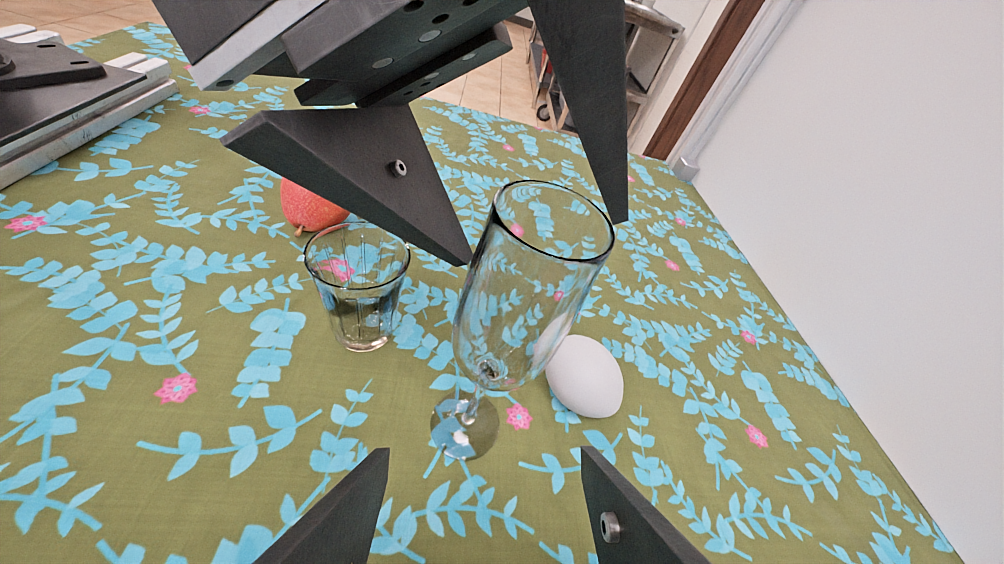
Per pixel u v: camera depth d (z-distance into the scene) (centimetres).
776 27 61.4
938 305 37.1
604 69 8.0
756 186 61.9
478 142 64.1
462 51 11.0
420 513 24.0
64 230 30.9
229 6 7.7
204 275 31.6
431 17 7.5
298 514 22.3
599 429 31.9
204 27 8.1
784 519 30.8
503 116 264.0
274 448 24.3
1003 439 31.6
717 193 70.7
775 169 58.7
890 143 43.6
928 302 37.9
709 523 28.8
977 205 35.5
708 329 45.7
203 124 46.2
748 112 66.3
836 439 38.8
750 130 65.2
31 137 33.4
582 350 29.7
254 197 39.8
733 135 69.1
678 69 187.1
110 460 21.6
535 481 27.4
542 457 28.8
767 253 57.6
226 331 28.8
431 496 24.9
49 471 20.6
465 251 16.9
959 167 37.3
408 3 6.8
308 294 33.2
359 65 8.5
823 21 54.7
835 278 47.2
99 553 19.0
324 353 29.8
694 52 175.7
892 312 40.7
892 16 45.6
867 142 46.1
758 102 64.4
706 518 29.0
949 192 37.7
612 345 39.2
